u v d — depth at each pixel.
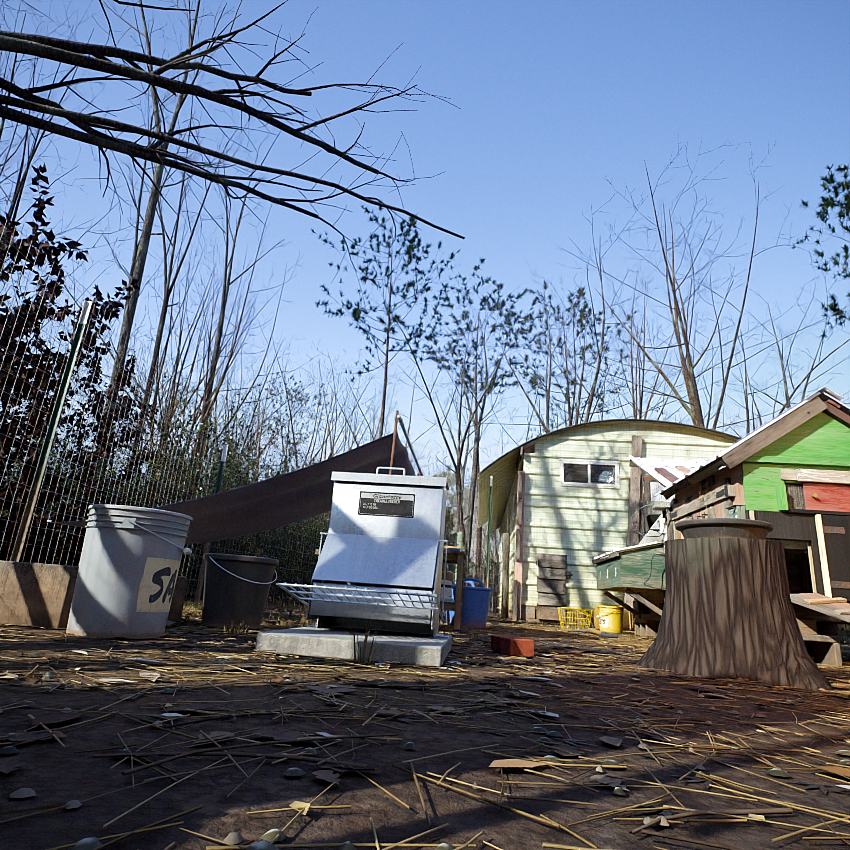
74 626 1.636
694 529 2.019
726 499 3.472
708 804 0.547
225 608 2.359
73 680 0.914
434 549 1.959
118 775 0.505
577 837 0.428
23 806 0.422
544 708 0.981
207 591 2.405
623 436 8.320
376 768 0.586
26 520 2.804
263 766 0.565
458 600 3.820
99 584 1.650
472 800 0.511
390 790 0.522
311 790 0.506
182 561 6.906
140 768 0.500
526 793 0.540
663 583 4.501
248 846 0.373
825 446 3.320
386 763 0.606
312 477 3.000
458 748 0.692
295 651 1.531
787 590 1.863
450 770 0.573
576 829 0.462
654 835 0.439
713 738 0.833
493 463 8.216
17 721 0.661
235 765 0.562
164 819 0.403
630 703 1.105
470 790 0.538
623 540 7.893
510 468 9.421
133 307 13.248
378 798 0.499
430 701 0.996
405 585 1.826
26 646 1.330
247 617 2.388
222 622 2.349
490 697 1.046
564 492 8.139
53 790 0.457
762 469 3.310
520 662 1.772
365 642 1.465
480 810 0.489
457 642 2.478
